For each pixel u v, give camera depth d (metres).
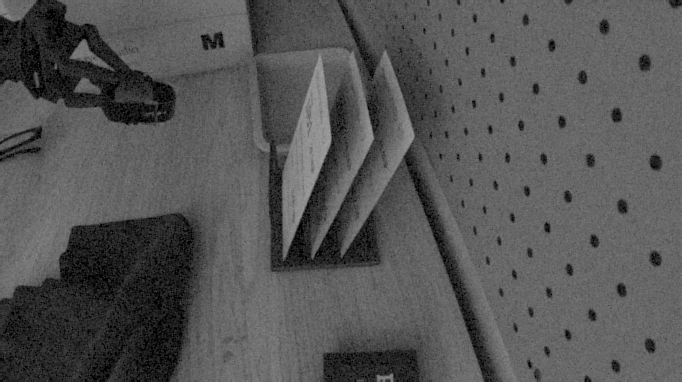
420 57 0.342
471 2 0.236
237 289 0.346
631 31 0.121
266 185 0.423
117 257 0.363
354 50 0.549
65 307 0.306
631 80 0.126
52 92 0.400
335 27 0.645
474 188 0.274
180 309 0.324
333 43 0.608
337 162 0.324
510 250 0.233
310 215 0.387
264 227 0.389
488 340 0.314
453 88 0.286
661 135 0.116
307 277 0.353
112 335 0.280
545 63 0.176
